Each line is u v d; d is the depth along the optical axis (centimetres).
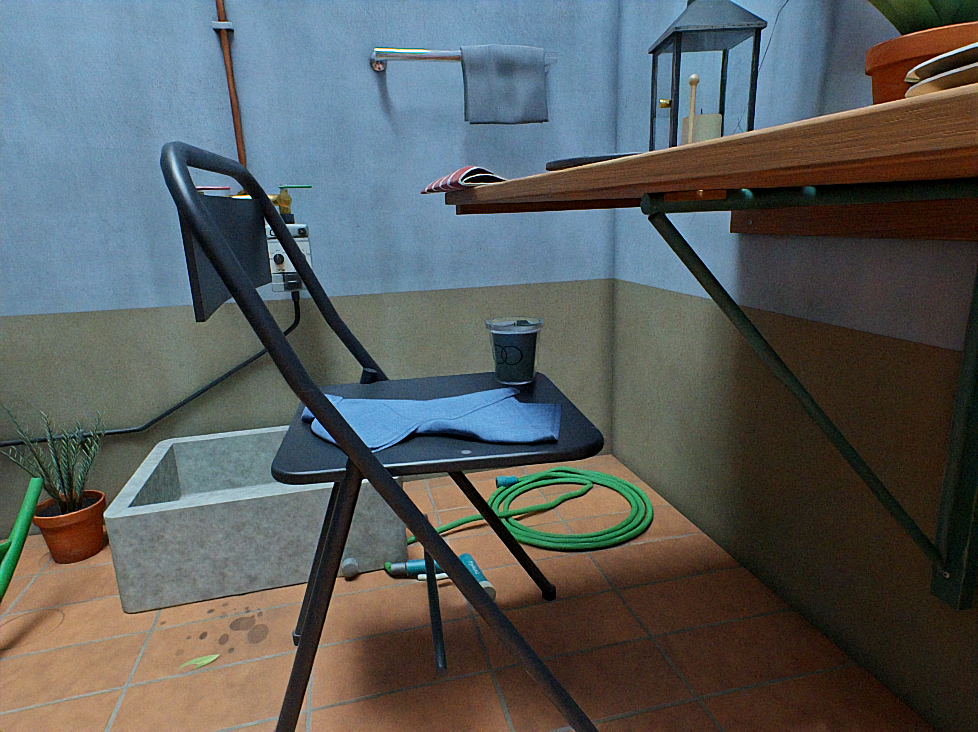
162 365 148.5
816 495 104.3
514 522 143.6
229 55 135.9
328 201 149.0
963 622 81.9
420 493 163.3
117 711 95.9
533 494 160.4
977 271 71.4
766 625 108.8
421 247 156.9
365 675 100.3
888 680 94.4
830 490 101.2
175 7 133.1
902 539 89.2
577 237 166.3
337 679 99.7
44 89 131.1
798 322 104.4
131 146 136.9
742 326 64.6
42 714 96.3
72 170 135.4
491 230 160.2
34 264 137.8
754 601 115.2
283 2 137.6
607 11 154.7
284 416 158.3
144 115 136.2
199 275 59.5
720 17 89.2
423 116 149.8
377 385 97.3
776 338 109.9
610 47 156.8
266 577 123.2
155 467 135.6
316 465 67.1
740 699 93.1
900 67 60.5
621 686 96.1
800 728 88.0
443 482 169.4
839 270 95.3
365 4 141.4
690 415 139.6
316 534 123.6
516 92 145.0
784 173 26.5
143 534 115.5
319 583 68.1
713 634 106.8
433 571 91.2
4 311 138.5
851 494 97.1
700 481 138.3
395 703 94.4
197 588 120.3
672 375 145.5
